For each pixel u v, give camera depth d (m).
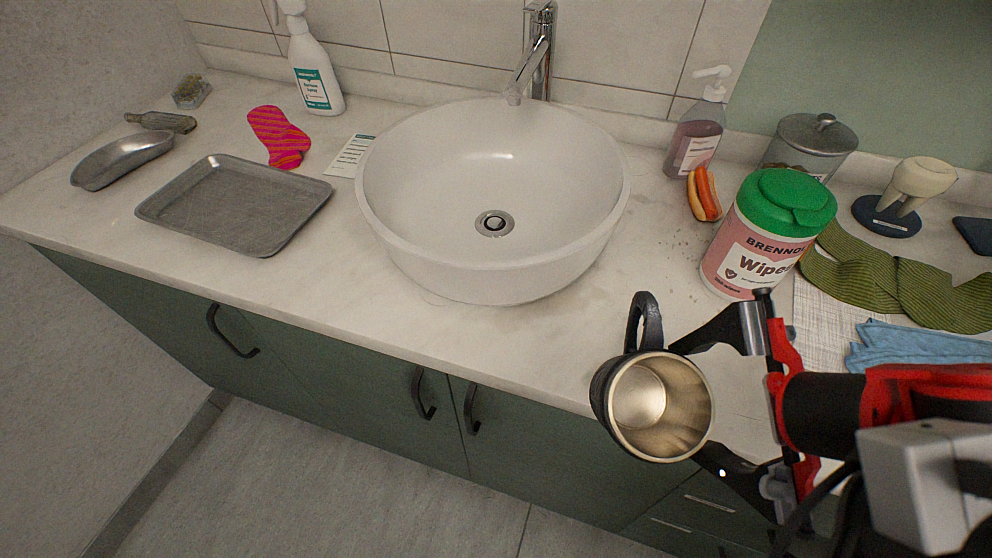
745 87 0.758
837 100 0.728
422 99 0.973
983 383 0.203
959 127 0.701
